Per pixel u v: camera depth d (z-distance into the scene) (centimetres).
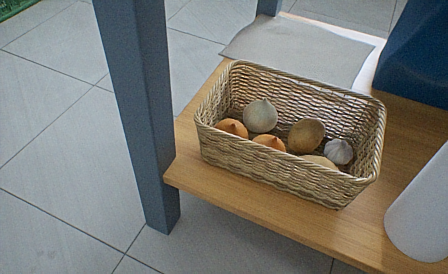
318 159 60.8
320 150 68.9
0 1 136.8
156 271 76.8
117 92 50.2
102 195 89.1
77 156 97.2
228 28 146.1
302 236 57.2
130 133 56.7
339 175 51.3
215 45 137.2
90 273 75.9
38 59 126.2
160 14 43.0
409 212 51.8
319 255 80.9
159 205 71.9
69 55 128.7
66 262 77.3
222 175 64.7
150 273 76.4
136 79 46.1
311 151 65.8
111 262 77.7
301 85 67.5
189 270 77.2
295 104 70.9
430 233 49.7
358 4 165.6
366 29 150.5
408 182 65.5
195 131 71.9
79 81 119.1
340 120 69.1
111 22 40.8
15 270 75.6
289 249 81.6
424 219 49.3
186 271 77.0
